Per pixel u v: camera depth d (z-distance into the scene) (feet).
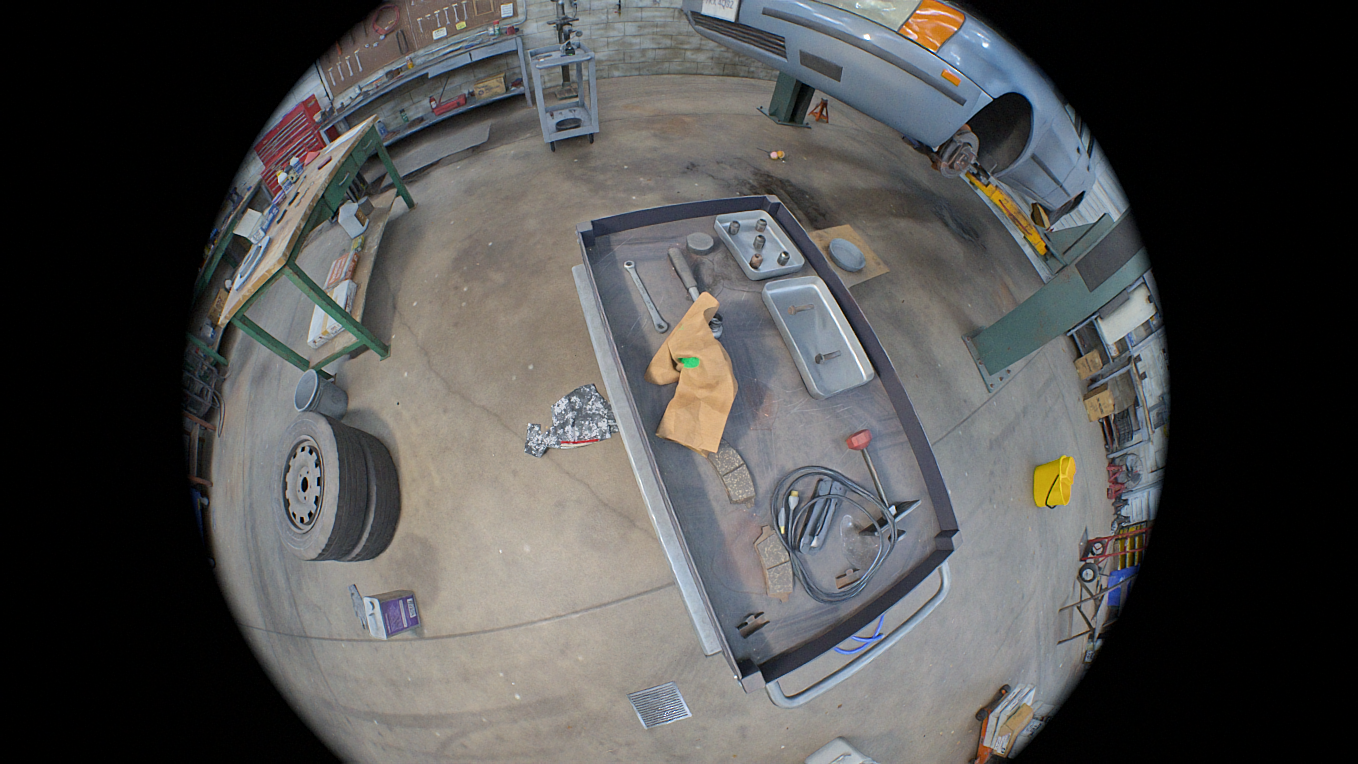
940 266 6.317
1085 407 5.681
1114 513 4.197
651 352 1.635
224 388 3.241
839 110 10.030
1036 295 3.503
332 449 2.463
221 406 3.053
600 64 8.268
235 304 1.362
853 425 1.594
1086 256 2.085
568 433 4.071
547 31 6.102
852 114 10.140
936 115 1.792
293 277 1.991
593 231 1.756
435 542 3.403
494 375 4.301
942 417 4.729
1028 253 8.279
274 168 3.196
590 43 7.210
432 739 2.138
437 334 4.450
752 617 1.205
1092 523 4.133
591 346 4.580
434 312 4.587
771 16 1.738
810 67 2.055
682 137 7.017
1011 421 4.921
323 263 4.906
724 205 1.988
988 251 7.363
